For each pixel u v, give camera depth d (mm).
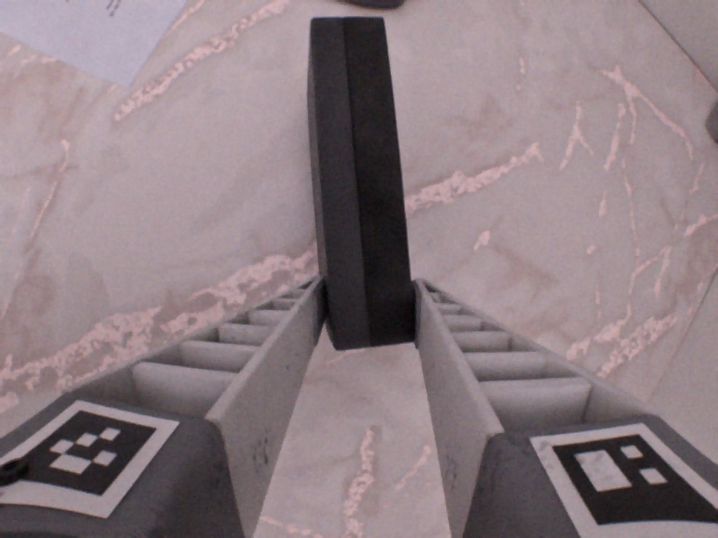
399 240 128
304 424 192
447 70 204
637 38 227
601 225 218
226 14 187
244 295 189
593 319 217
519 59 211
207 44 186
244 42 189
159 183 183
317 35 124
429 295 122
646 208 224
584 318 215
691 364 211
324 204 125
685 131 232
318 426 193
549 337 212
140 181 181
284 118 192
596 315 217
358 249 126
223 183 188
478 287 205
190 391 61
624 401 50
